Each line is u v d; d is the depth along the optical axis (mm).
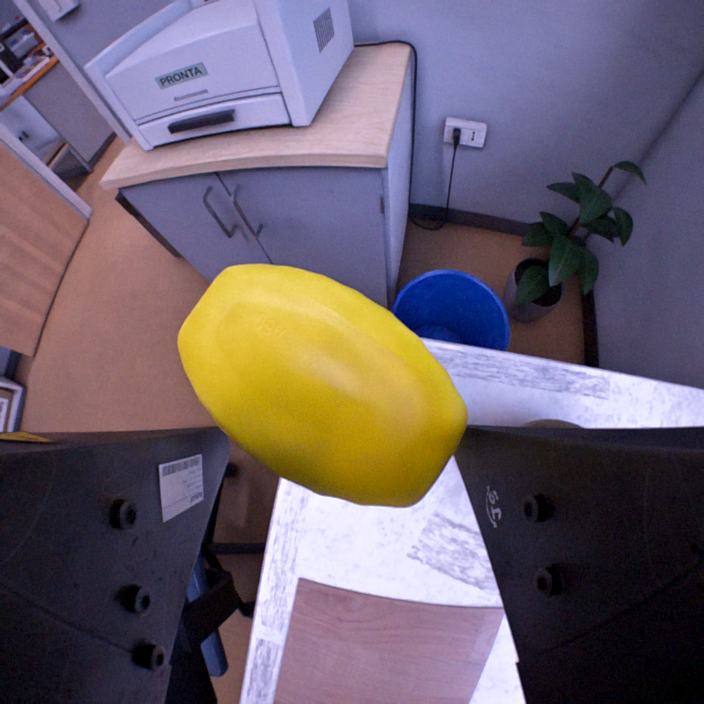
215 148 443
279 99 365
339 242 656
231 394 85
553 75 484
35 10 324
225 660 438
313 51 346
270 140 426
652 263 592
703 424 207
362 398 83
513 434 64
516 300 764
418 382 79
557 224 671
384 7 442
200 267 894
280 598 225
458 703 167
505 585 56
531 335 999
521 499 57
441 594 212
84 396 1164
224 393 85
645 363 610
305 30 302
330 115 429
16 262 1093
